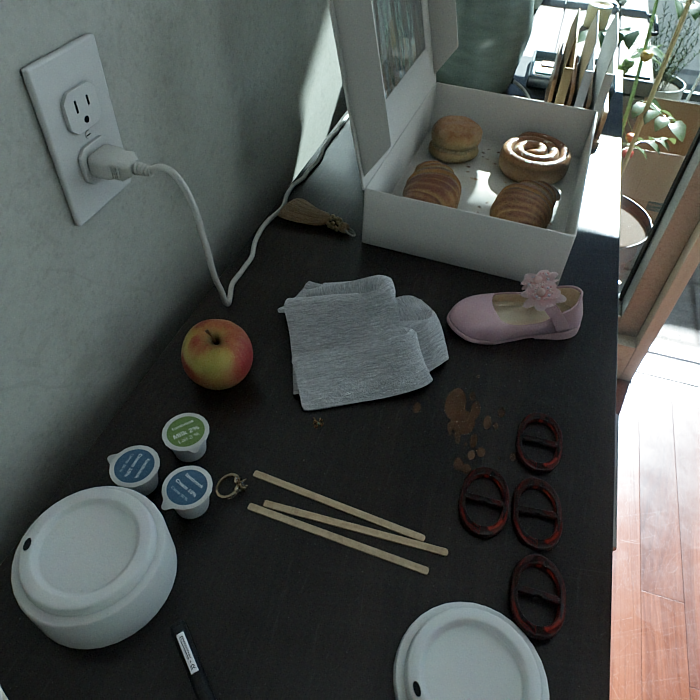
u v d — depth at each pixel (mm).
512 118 821
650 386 1573
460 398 526
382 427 502
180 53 520
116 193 474
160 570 378
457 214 611
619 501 1340
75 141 417
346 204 734
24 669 367
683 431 1481
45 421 470
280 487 460
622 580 1214
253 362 548
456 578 414
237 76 627
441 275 644
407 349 513
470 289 629
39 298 430
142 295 558
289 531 435
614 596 1191
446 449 489
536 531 441
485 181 776
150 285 567
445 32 773
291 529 436
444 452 486
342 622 392
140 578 368
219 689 363
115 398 558
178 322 638
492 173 791
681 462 1417
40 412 462
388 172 703
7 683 361
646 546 1267
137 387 524
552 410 520
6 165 373
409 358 514
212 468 469
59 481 507
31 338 432
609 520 449
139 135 494
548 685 370
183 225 598
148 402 513
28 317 424
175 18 501
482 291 628
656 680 1087
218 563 417
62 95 395
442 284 634
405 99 717
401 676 365
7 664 368
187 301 646
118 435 488
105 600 353
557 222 716
